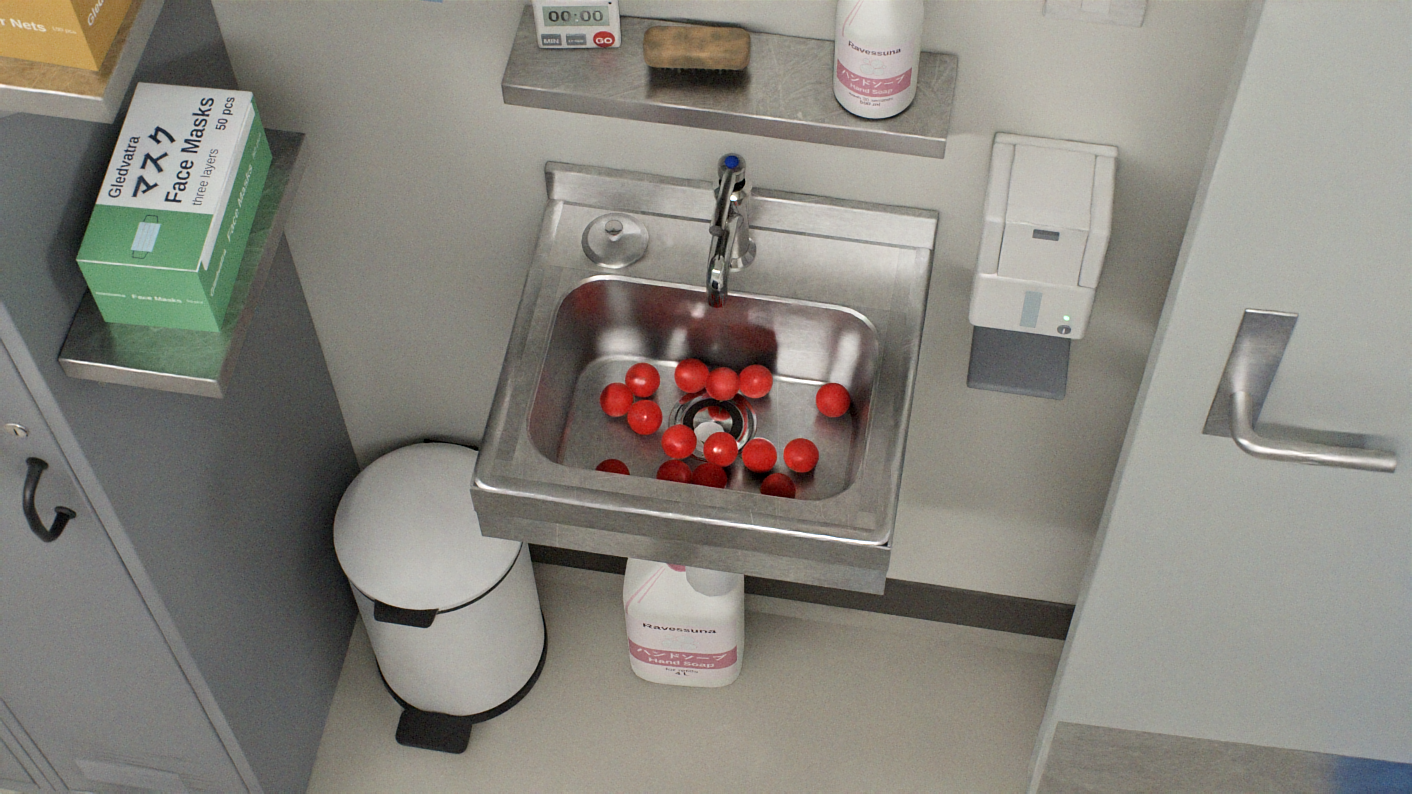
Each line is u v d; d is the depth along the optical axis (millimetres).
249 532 2316
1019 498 2514
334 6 1964
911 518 2600
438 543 2461
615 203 2123
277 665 2490
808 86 1853
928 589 2740
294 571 2506
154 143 1748
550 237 2110
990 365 2111
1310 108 1508
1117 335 2196
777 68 1864
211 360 1738
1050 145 1939
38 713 2409
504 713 2751
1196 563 2095
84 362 1739
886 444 1976
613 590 2847
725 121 1848
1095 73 1864
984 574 2691
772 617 2822
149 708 2333
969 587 2728
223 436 2187
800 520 1932
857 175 2044
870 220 2075
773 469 2104
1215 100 1867
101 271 1694
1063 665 2358
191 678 2235
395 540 2465
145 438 1970
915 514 2590
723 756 2715
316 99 2089
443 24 1959
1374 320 1713
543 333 2048
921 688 2764
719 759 2713
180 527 2097
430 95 2052
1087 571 2204
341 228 2274
